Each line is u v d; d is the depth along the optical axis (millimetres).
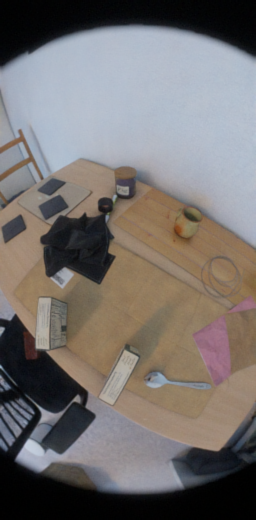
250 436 434
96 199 527
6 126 772
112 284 377
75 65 248
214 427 210
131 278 388
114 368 218
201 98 237
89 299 356
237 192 390
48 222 463
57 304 289
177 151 414
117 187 496
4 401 302
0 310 956
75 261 400
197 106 263
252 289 391
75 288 366
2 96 478
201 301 367
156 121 365
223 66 123
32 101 484
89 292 364
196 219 435
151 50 152
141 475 376
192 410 238
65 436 218
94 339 313
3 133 800
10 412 256
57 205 494
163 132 385
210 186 439
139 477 358
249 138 249
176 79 219
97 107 411
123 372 216
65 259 381
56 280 372
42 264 390
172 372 286
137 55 180
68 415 257
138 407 248
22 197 526
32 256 405
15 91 421
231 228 502
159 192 561
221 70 137
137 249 435
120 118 415
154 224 481
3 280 362
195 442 190
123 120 417
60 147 737
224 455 346
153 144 442
